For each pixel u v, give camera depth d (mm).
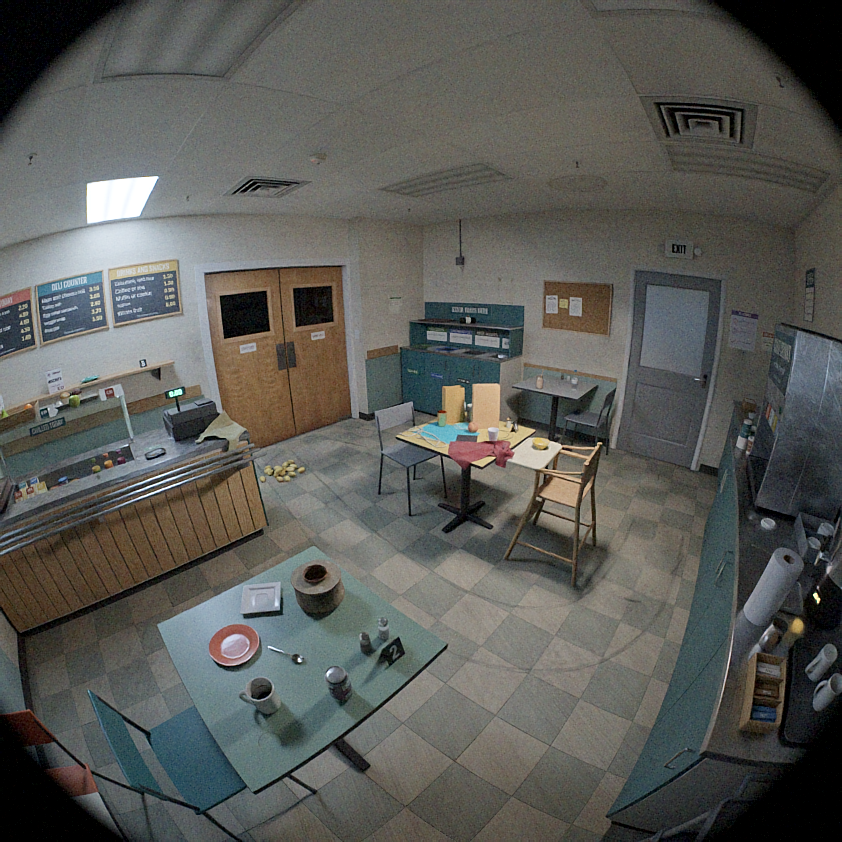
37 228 1618
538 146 1870
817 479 1006
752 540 1082
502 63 987
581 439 4305
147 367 2830
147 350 2964
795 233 1936
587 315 3826
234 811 796
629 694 1332
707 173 1638
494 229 4285
